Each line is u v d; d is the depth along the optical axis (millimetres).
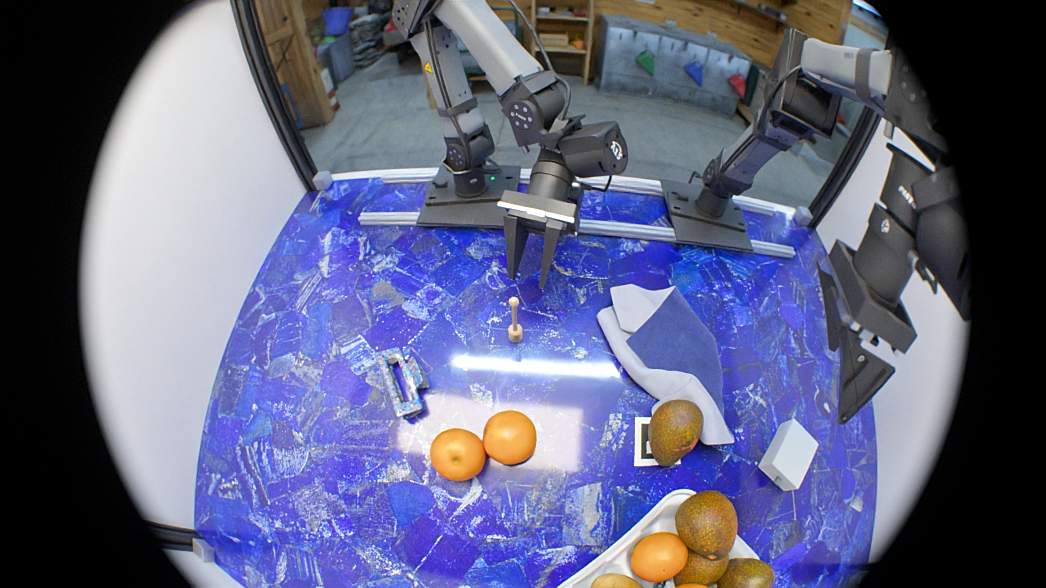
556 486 378
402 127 2571
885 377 124
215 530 260
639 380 439
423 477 382
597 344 490
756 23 2132
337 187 721
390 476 379
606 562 286
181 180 317
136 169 197
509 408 439
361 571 292
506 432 356
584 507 360
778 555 266
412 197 681
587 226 596
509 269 456
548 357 480
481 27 317
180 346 345
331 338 495
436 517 351
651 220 635
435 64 389
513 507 362
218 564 215
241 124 438
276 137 562
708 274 560
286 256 601
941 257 58
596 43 2891
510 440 352
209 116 341
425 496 367
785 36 202
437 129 2505
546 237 406
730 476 362
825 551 234
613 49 2460
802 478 307
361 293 545
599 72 2883
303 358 473
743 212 660
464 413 434
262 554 267
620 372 464
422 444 408
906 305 310
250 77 412
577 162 383
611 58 2546
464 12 306
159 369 283
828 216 585
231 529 275
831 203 558
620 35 2320
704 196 574
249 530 287
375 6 3758
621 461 392
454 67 423
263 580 235
